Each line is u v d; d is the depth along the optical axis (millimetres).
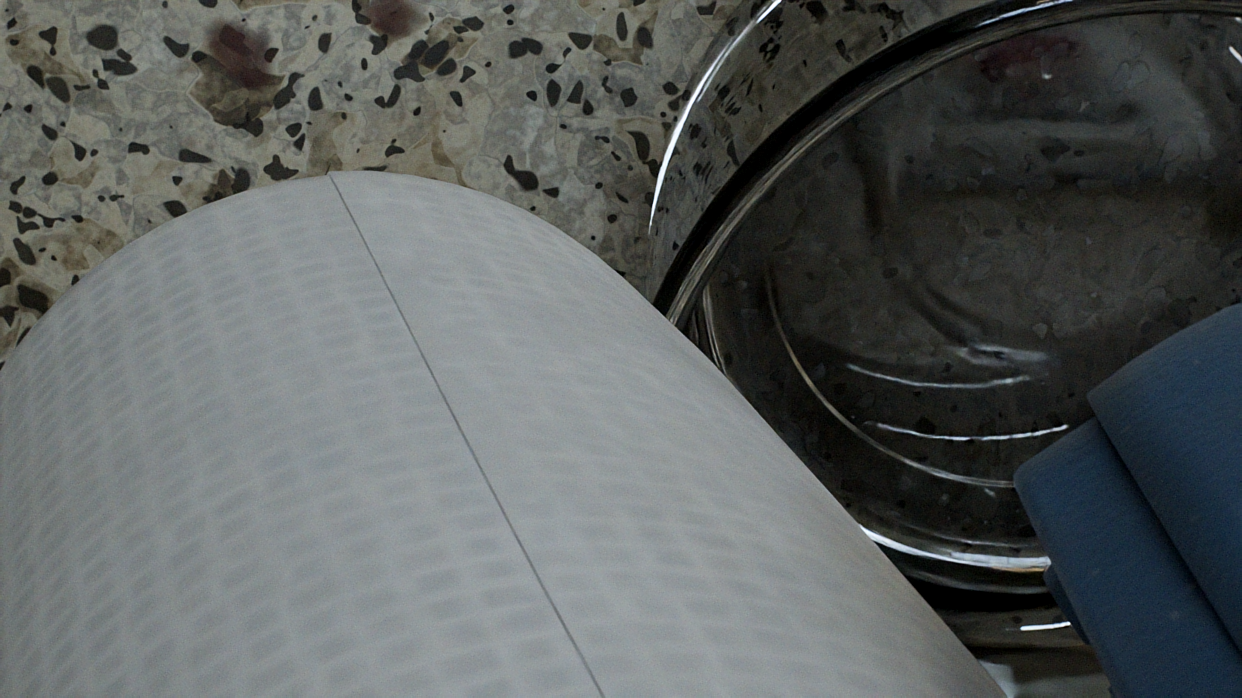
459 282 105
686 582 77
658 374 100
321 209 116
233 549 84
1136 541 66
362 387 93
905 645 78
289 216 115
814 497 93
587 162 261
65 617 88
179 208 264
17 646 90
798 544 84
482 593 76
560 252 117
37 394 111
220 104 259
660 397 97
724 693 70
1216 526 62
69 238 265
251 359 99
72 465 99
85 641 85
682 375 103
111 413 101
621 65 257
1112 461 70
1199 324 74
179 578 84
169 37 256
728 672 71
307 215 115
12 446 108
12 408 113
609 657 71
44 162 262
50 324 117
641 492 84
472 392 92
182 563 85
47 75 258
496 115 259
